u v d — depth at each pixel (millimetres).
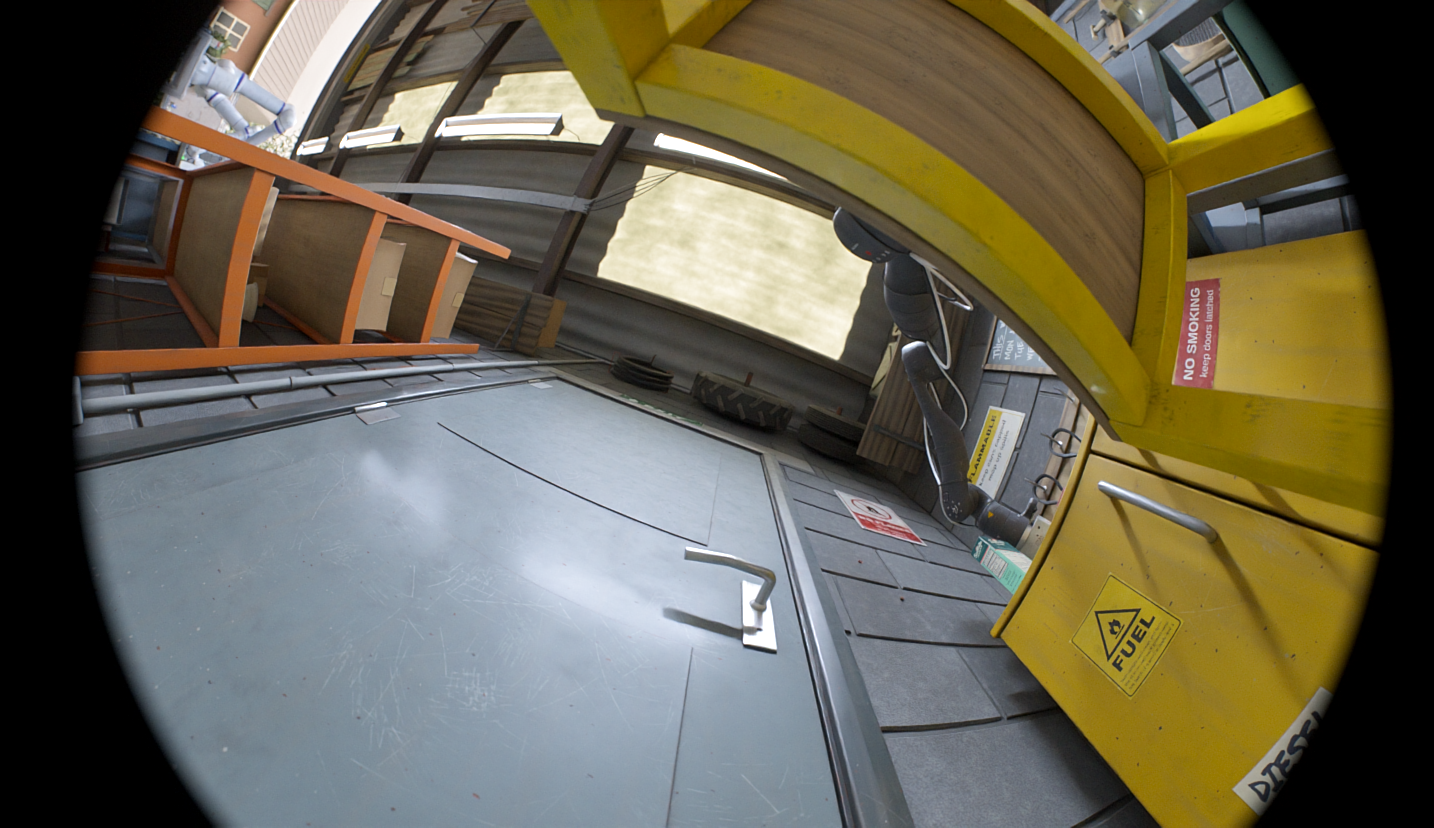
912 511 1450
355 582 194
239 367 263
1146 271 151
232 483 137
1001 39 133
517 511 482
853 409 2855
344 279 538
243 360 254
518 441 710
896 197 142
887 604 601
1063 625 294
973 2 115
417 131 2391
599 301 2787
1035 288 134
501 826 93
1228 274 129
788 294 2753
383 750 91
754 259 2702
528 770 145
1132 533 244
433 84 2305
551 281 2523
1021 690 358
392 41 1876
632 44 100
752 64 120
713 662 353
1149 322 148
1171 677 114
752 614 463
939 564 900
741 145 160
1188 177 98
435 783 95
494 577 330
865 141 126
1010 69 139
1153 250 142
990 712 311
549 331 1868
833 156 135
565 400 1174
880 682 374
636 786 169
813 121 125
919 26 138
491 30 2181
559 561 423
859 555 805
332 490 263
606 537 529
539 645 275
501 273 2744
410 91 2254
